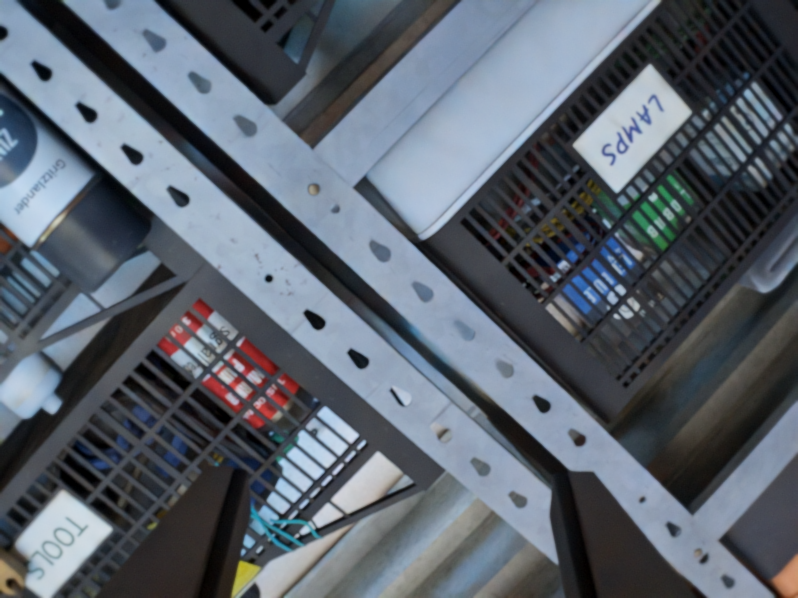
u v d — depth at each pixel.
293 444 0.722
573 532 0.118
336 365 0.629
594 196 0.682
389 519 1.068
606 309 0.759
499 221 0.744
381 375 0.636
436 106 0.629
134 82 0.943
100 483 0.698
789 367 0.802
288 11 0.602
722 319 0.936
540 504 0.680
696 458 0.815
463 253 0.668
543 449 1.115
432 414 0.649
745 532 0.744
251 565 0.730
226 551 0.114
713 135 0.748
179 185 0.586
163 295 0.743
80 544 0.703
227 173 0.981
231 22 0.596
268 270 0.608
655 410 0.915
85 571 0.738
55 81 0.557
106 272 0.598
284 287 0.612
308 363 0.710
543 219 0.676
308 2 0.603
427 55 0.603
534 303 0.686
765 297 0.904
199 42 0.702
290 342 0.704
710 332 0.936
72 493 0.694
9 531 0.738
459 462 0.660
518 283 0.681
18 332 0.661
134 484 0.703
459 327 1.042
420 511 1.050
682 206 0.697
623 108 0.672
